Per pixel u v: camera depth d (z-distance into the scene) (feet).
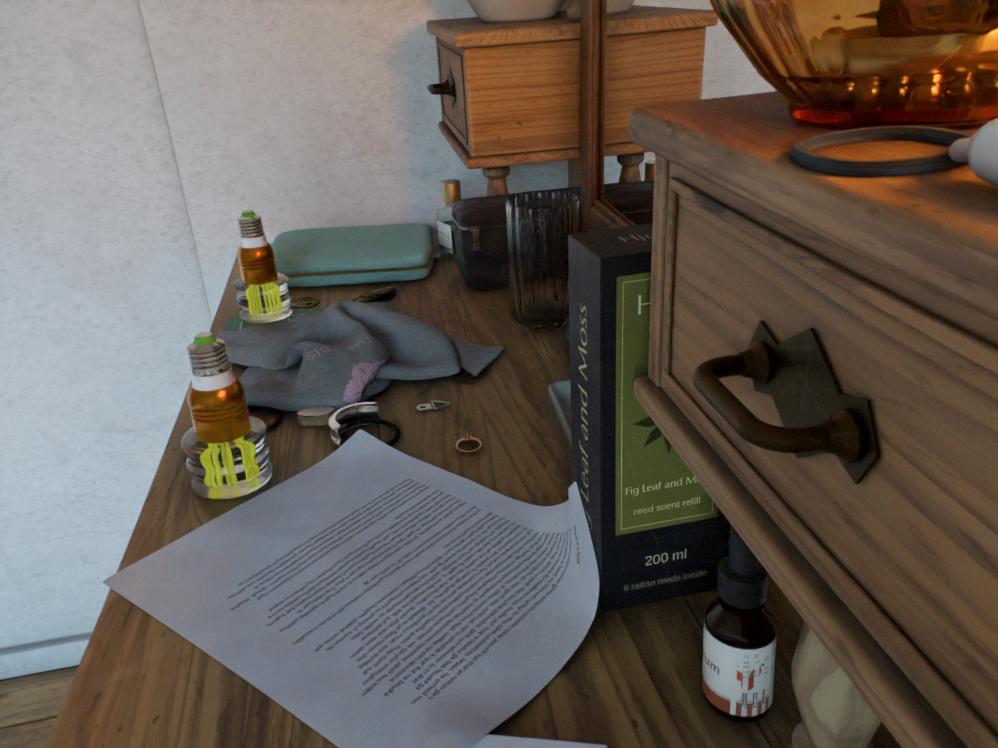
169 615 1.730
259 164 4.211
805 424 0.885
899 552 0.767
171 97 4.042
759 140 0.932
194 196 4.225
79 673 1.611
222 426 2.050
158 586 1.815
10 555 4.875
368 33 4.059
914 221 0.639
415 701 1.477
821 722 1.189
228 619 1.705
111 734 1.478
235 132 4.139
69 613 5.076
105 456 4.730
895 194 0.691
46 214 4.201
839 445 0.790
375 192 4.347
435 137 4.287
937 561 0.718
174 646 1.652
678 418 1.250
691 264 1.149
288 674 1.561
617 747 1.382
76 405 4.593
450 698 1.475
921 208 0.650
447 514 1.979
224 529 1.979
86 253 4.297
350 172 4.290
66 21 3.907
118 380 4.573
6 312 4.354
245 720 1.478
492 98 3.103
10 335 4.401
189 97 4.053
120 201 4.224
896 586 0.779
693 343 1.173
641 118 1.178
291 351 2.715
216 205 4.257
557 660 1.543
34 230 4.222
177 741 1.452
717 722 1.418
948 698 0.720
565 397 2.501
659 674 1.513
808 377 0.867
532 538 1.877
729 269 1.033
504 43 3.016
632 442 1.520
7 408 4.545
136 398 4.627
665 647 1.569
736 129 1.000
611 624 1.628
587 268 1.433
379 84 4.151
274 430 2.415
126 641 1.676
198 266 4.399
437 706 1.460
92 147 4.115
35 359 4.466
